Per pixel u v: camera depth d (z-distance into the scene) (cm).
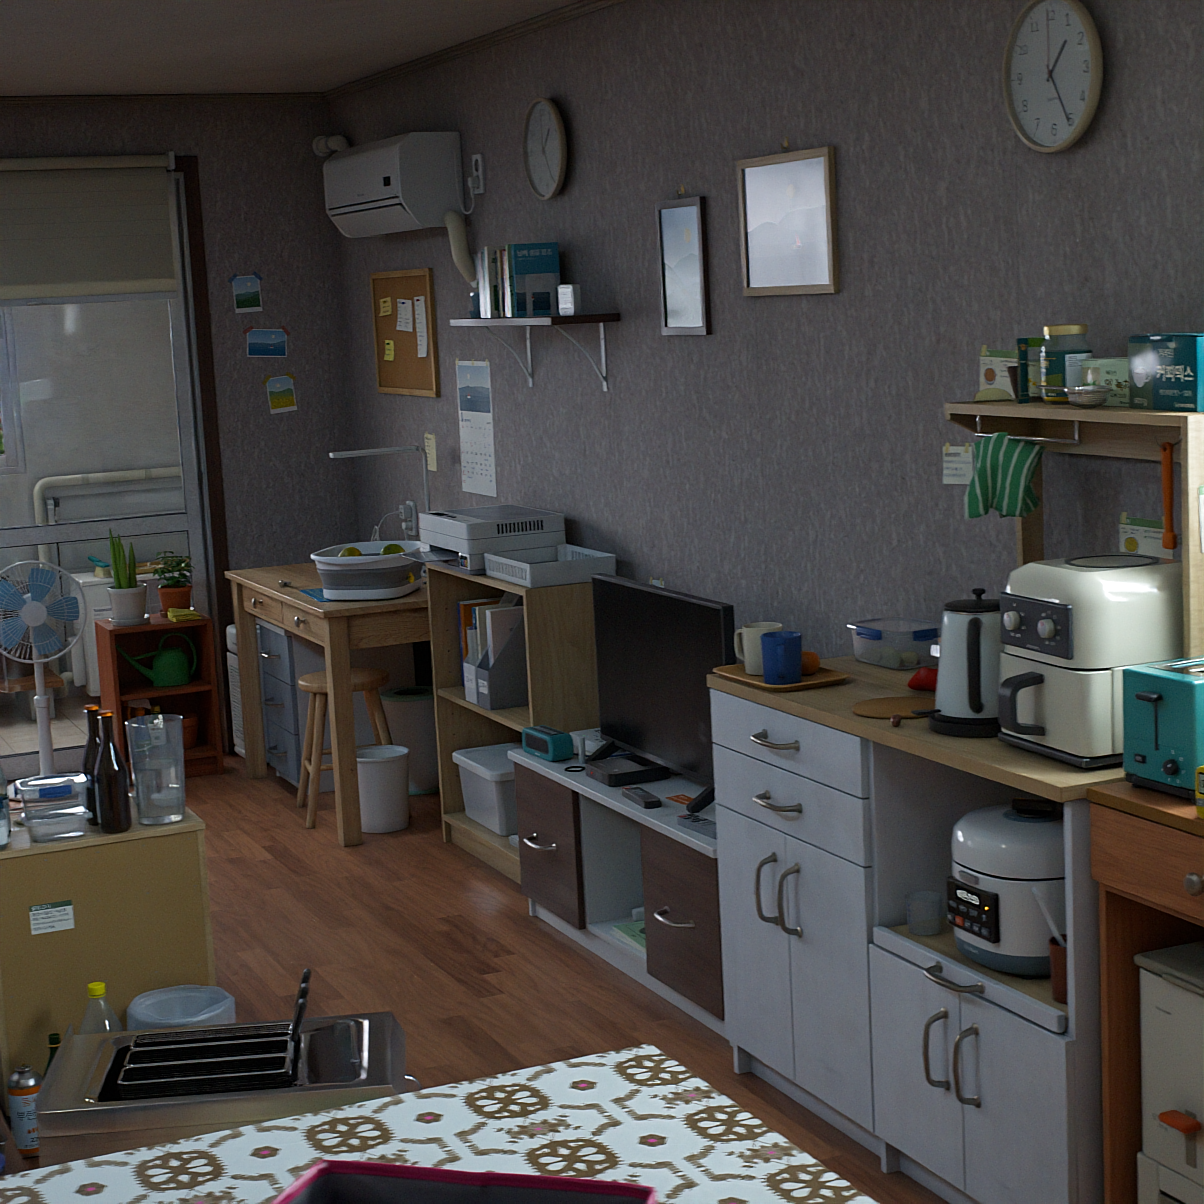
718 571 536.0
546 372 624.6
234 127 773.7
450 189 668.2
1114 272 380.1
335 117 782.3
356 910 586.1
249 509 791.9
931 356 437.0
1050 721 344.8
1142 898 322.0
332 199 725.9
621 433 580.8
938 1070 372.7
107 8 537.6
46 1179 235.9
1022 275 405.4
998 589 423.8
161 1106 367.4
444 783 651.5
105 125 755.3
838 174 462.8
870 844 389.0
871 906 390.7
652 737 521.3
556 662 576.3
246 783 748.3
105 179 756.2
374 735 708.1
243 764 779.5
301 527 800.7
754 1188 224.1
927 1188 390.0
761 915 420.8
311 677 692.6
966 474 429.4
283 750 737.4
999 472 380.8
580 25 577.1
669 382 550.2
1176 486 370.7
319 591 682.4
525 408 642.6
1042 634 340.3
